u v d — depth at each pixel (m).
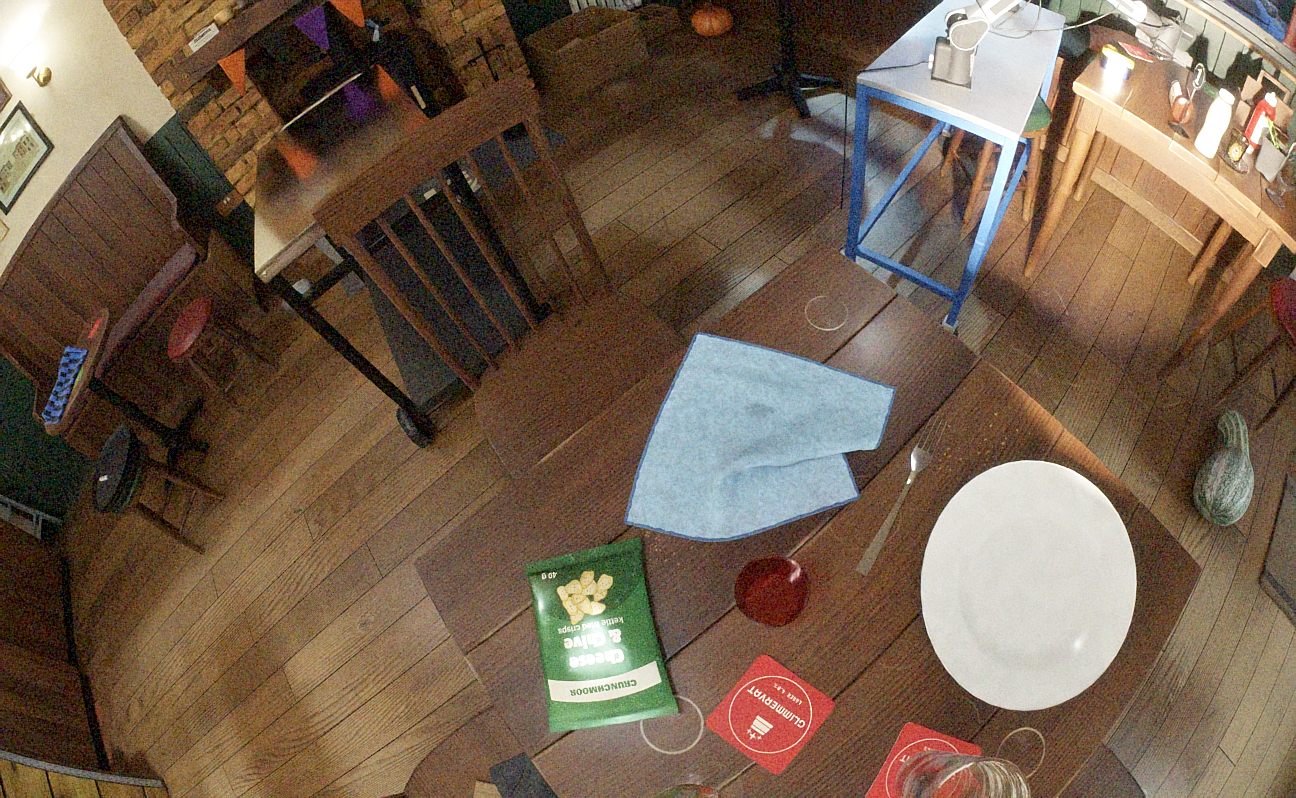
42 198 1.137
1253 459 0.958
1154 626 0.380
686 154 2.035
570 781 0.444
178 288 1.728
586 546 0.574
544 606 0.529
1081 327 1.335
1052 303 1.397
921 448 0.551
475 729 0.728
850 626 0.479
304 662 1.265
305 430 1.715
